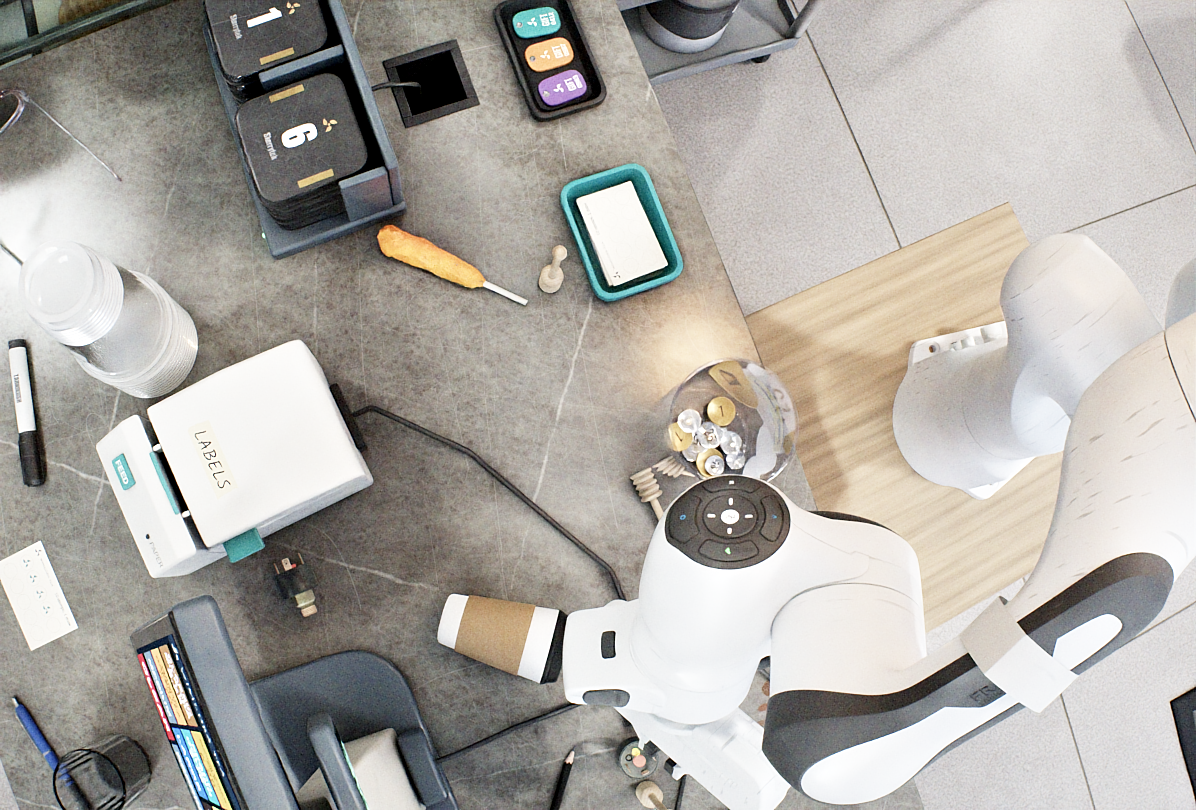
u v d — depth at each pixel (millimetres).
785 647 637
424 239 973
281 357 828
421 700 935
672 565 626
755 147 2032
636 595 975
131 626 905
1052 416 937
